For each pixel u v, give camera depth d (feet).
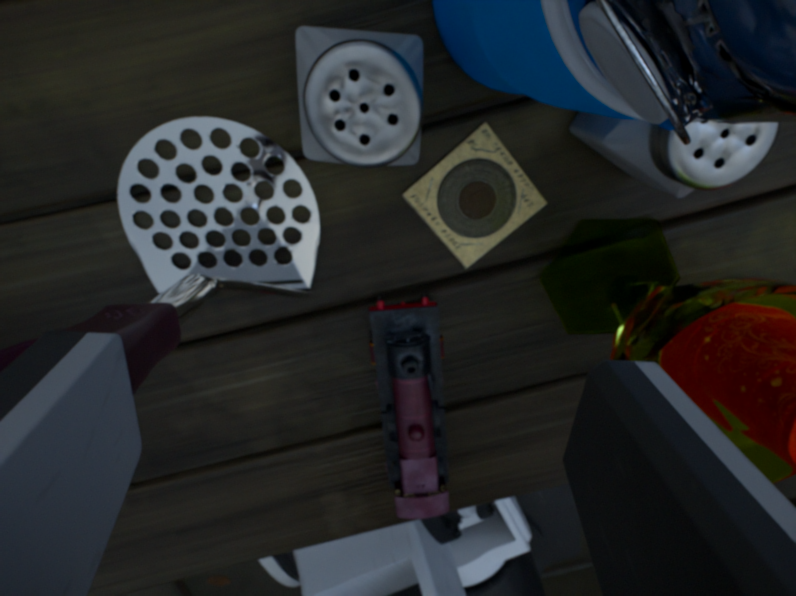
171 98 1.061
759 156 0.873
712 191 1.208
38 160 1.087
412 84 0.795
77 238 1.145
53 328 1.213
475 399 1.398
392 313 1.206
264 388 1.305
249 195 1.126
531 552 3.929
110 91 1.051
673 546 0.231
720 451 0.249
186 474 1.398
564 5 0.471
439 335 1.235
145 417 1.311
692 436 0.257
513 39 0.610
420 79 0.885
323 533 1.485
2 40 1.015
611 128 0.960
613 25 0.366
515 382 1.351
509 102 1.136
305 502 1.441
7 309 1.191
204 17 1.018
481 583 3.361
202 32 1.026
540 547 3.917
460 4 0.826
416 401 1.205
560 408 1.390
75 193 1.112
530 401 1.375
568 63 0.514
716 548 0.207
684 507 0.226
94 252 1.158
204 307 1.218
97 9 1.006
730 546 0.205
